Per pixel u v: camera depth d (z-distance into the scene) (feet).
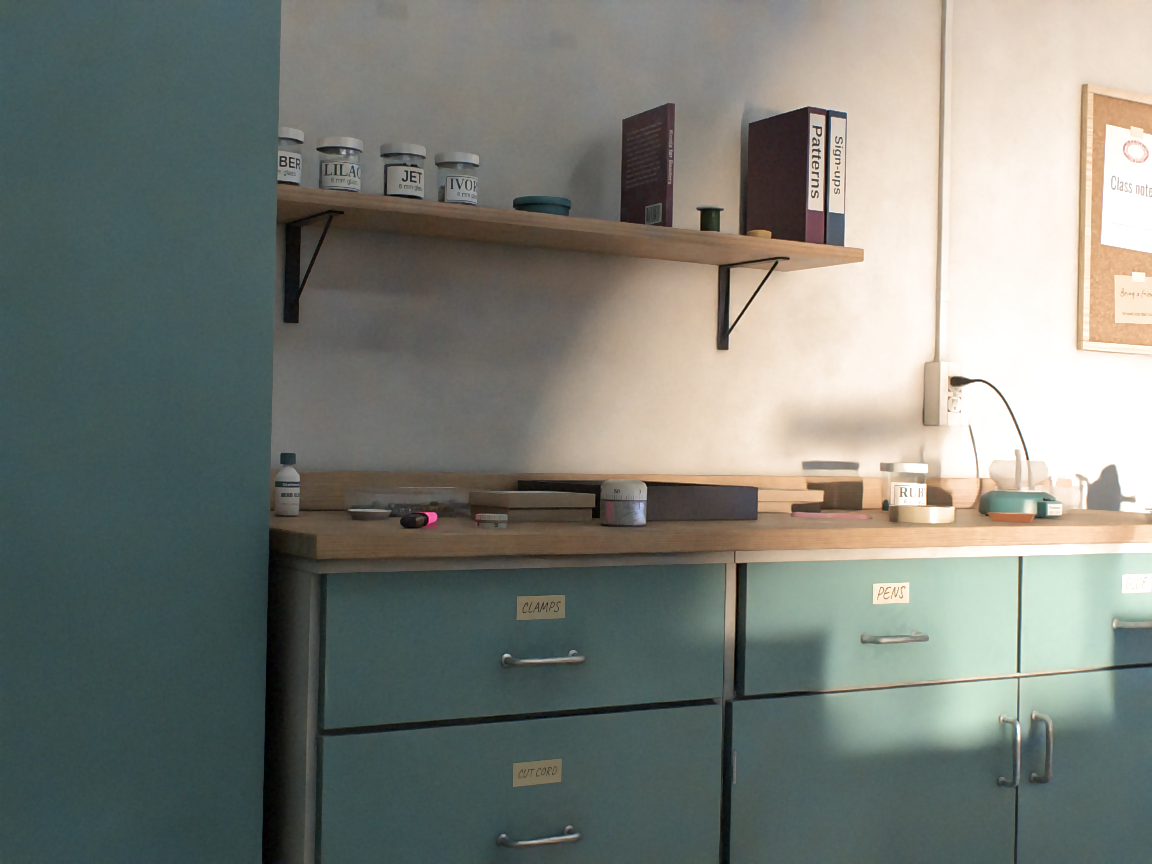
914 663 7.473
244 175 5.970
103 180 5.693
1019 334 10.251
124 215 5.733
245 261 5.973
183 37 5.844
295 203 6.967
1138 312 10.796
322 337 7.718
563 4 8.429
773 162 8.766
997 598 7.760
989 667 7.734
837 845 7.224
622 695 6.607
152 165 5.786
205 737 5.901
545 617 6.407
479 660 6.251
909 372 9.748
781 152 8.703
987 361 10.100
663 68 8.771
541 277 8.366
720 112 8.979
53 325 5.603
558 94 8.416
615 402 8.615
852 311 9.503
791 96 9.249
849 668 7.261
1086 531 7.931
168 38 5.815
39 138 5.575
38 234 5.575
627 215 8.417
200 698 5.890
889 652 7.389
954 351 9.947
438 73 8.042
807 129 8.502
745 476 9.021
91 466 5.675
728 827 6.914
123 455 5.735
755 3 9.106
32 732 5.572
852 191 9.498
